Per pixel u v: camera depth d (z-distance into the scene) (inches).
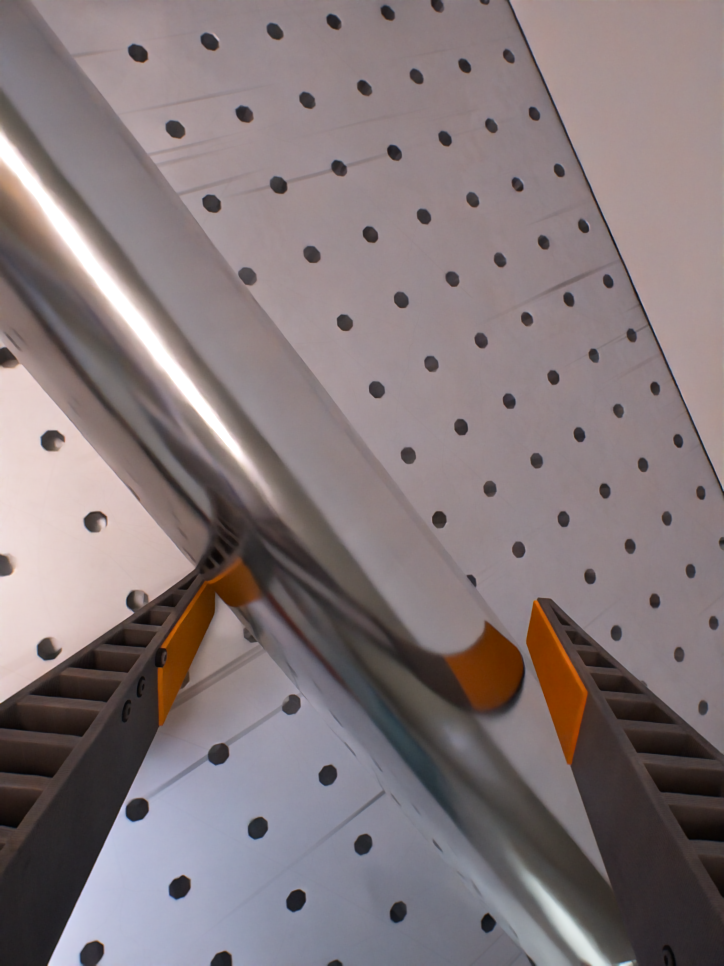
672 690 10.17
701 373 10.53
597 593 9.77
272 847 7.36
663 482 10.63
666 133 9.32
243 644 7.49
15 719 4.48
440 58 9.73
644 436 10.57
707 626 10.65
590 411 10.14
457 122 9.72
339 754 7.81
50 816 3.61
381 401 8.62
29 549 6.70
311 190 8.56
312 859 7.53
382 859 7.88
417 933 7.96
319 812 7.63
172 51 7.99
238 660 7.45
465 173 9.67
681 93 8.93
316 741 7.72
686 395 10.93
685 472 10.87
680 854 3.65
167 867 6.89
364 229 8.94
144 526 7.20
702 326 10.16
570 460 9.86
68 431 6.99
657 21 8.78
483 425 9.26
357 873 7.73
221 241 7.96
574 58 9.96
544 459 9.65
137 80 7.76
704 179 9.17
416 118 9.41
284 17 8.70
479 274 9.56
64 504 6.89
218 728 7.27
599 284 10.55
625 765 4.45
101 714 4.40
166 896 6.85
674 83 8.94
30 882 3.43
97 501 7.03
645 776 4.25
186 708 7.15
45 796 3.65
